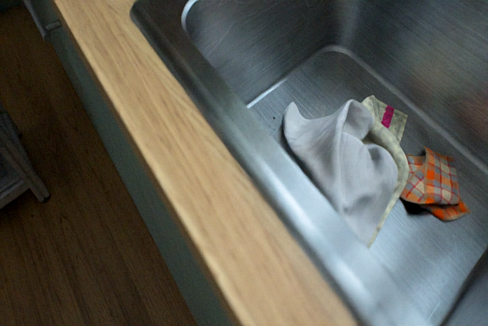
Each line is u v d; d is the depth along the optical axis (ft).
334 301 0.697
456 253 1.386
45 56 5.599
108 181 4.389
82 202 4.228
